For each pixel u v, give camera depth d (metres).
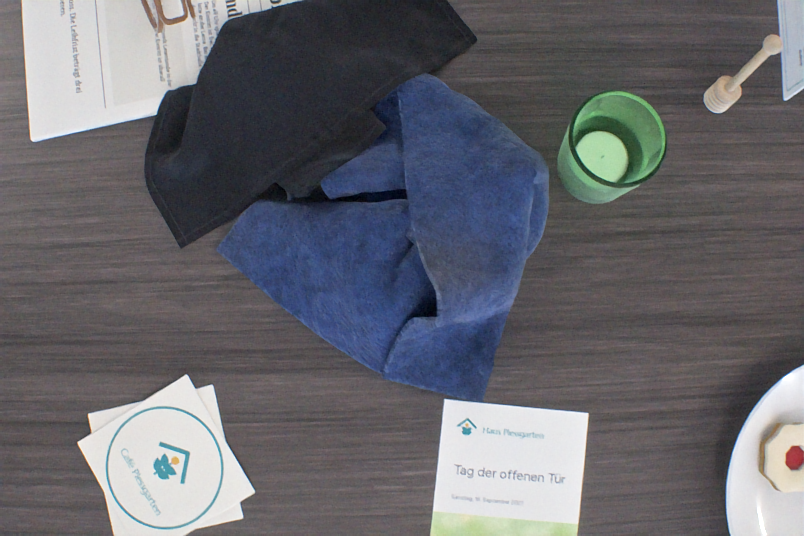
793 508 0.535
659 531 0.539
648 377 0.557
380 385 0.556
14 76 0.594
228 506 0.539
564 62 0.594
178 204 0.576
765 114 0.588
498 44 0.596
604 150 0.559
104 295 0.566
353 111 0.568
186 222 0.574
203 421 0.548
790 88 0.569
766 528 0.531
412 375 0.547
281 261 0.563
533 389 0.556
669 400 0.554
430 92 0.573
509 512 0.541
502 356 0.559
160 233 0.573
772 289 0.567
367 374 0.558
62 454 0.548
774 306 0.565
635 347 0.560
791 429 0.529
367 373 0.558
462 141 0.558
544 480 0.545
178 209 0.575
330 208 0.558
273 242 0.565
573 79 0.592
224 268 0.569
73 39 0.592
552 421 0.551
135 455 0.544
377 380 0.557
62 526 0.540
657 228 0.574
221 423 0.551
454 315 0.517
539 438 0.549
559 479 0.545
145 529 0.536
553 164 0.581
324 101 0.565
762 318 0.563
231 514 0.540
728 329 0.562
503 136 0.550
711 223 0.575
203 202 0.576
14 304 0.565
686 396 0.555
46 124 0.581
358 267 0.535
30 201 0.577
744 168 0.581
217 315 0.564
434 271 0.520
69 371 0.557
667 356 0.559
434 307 0.543
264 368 0.558
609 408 0.553
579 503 0.542
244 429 0.551
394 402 0.554
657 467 0.547
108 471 0.542
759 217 0.575
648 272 0.569
